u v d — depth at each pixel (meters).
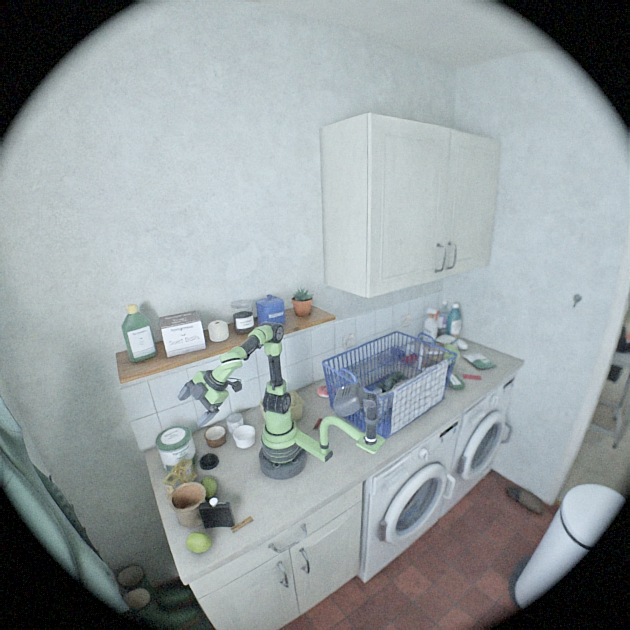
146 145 0.968
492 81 1.542
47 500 0.541
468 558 1.542
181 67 0.952
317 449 1.031
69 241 0.915
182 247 1.128
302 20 1.126
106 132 0.890
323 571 1.201
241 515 0.954
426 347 1.600
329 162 1.307
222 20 0.970
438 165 1.336
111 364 1.086
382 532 1.314
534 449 1.833
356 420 1.332
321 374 1.694
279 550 0.943
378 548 1.409
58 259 0.910
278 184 1.276
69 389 1.019
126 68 0.862
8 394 0.884
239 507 0.982
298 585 1.133
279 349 0.993
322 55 1.219
